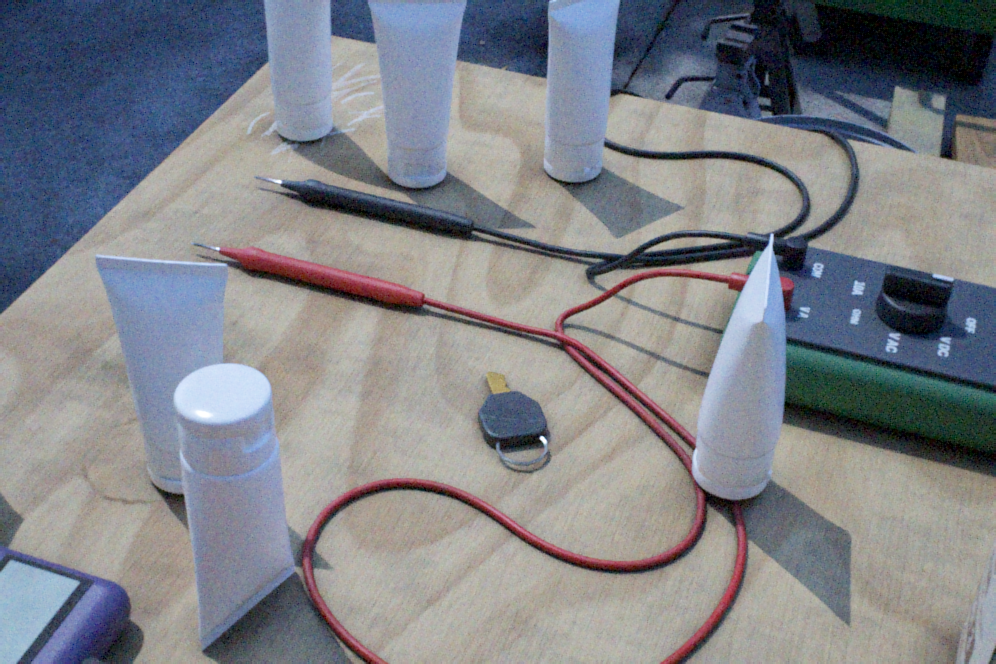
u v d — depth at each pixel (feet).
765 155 2.768
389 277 2.410
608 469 2.062
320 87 2.675
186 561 1.894
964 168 2.757
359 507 1.984
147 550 1.907
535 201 2.610
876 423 2.134
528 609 1.851
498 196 2.619
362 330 2.295
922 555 1.951
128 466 2.029
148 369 1.860
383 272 2.421
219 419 1.579
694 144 2.791
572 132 2.586
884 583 1.908
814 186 2.686
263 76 2.944
